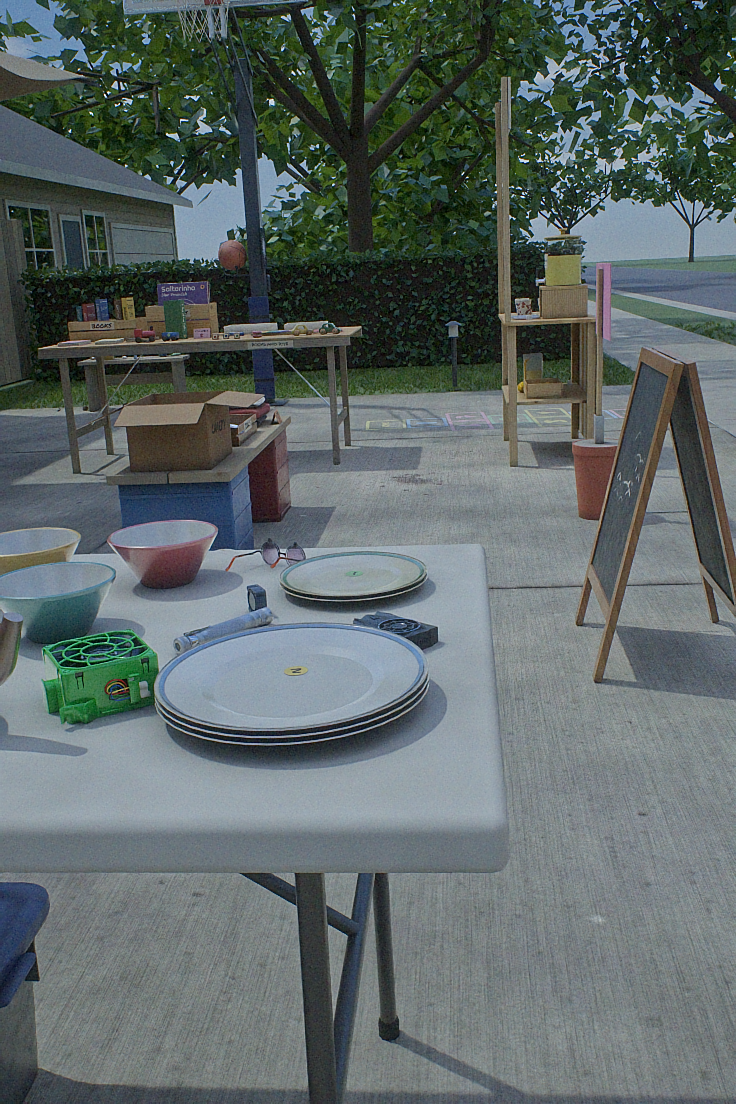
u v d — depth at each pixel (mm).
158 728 901
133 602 1253
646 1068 1492
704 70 11586
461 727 873
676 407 2945
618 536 2909
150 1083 1512
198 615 1193
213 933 1847
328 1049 892
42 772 832
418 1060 1529
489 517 4709
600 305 4384
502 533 4425
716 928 1791
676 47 11083
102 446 7246
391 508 4978
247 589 1191
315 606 1204
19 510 5350
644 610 3390
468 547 1418
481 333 11458
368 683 926
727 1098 1433
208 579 1331
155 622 1177
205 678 944
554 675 2903
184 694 904
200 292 6474
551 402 5761
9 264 11814
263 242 8671
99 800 782
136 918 1902
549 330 11458
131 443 3793
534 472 5637
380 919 1507
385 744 850
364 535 4508
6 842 760
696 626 3223
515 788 2297
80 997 1700
